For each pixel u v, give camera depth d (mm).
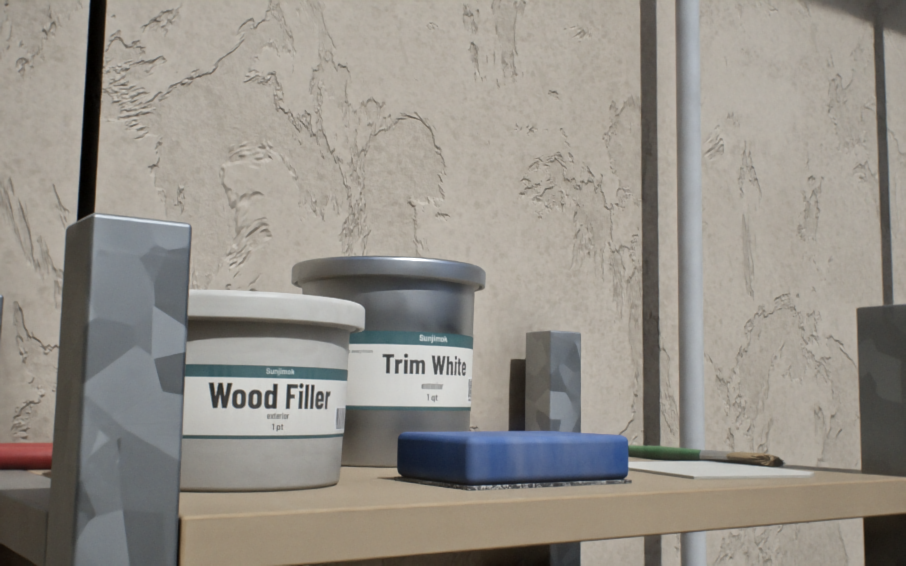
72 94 712
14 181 685
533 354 880
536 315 927
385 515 389
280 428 440
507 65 935
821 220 1178
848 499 549
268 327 440
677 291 1033
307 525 371
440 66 892
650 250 1017
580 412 875
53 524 346
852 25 1247
